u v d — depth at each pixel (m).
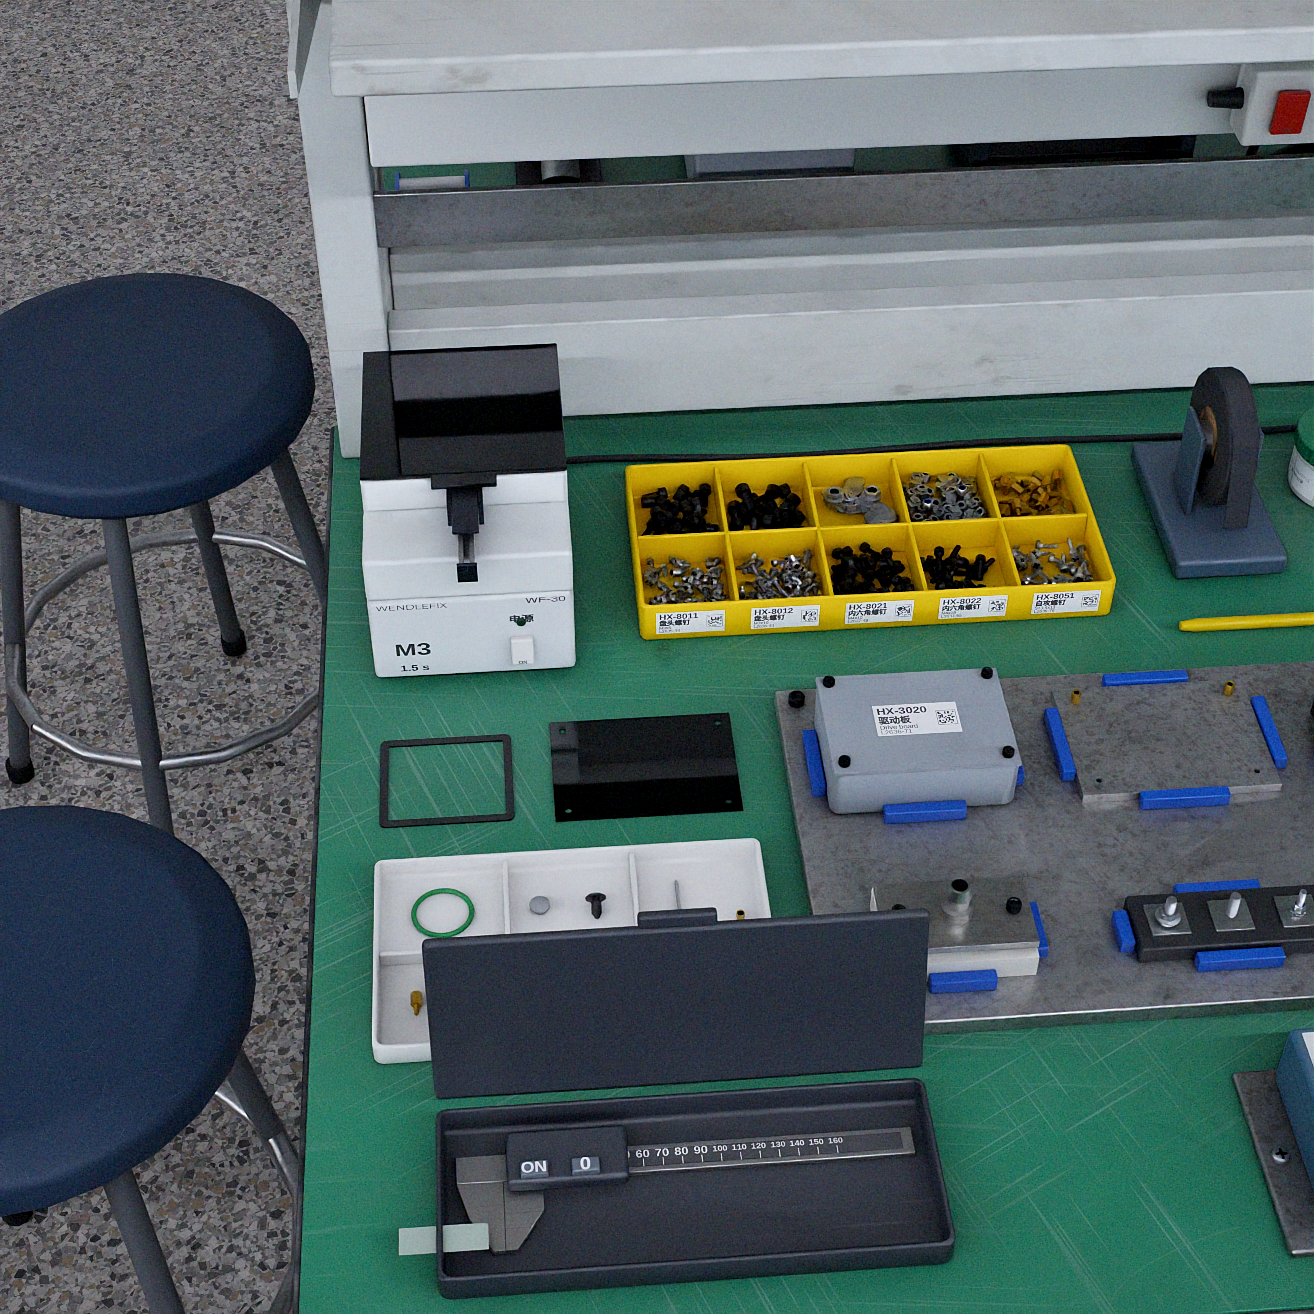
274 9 3.652
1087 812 1.302
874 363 1.550
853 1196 1.124
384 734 1.362
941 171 1.441
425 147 1.385
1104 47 1.107
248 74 3.497
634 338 1.518
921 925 1.112
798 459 1.513
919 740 1.292
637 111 1.380
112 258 3.122
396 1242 1.107
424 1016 1.204
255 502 2.737
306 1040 1.199
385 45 1.091
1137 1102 1.169
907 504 1.501
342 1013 1.209
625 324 1.510
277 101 3.437
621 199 1.434
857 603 1.415
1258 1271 1.097
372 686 1.393
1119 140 1.814
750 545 1.468
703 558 1.473
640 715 1.375
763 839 1.302
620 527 1.505
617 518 1.512
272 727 2.166
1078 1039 1.198
